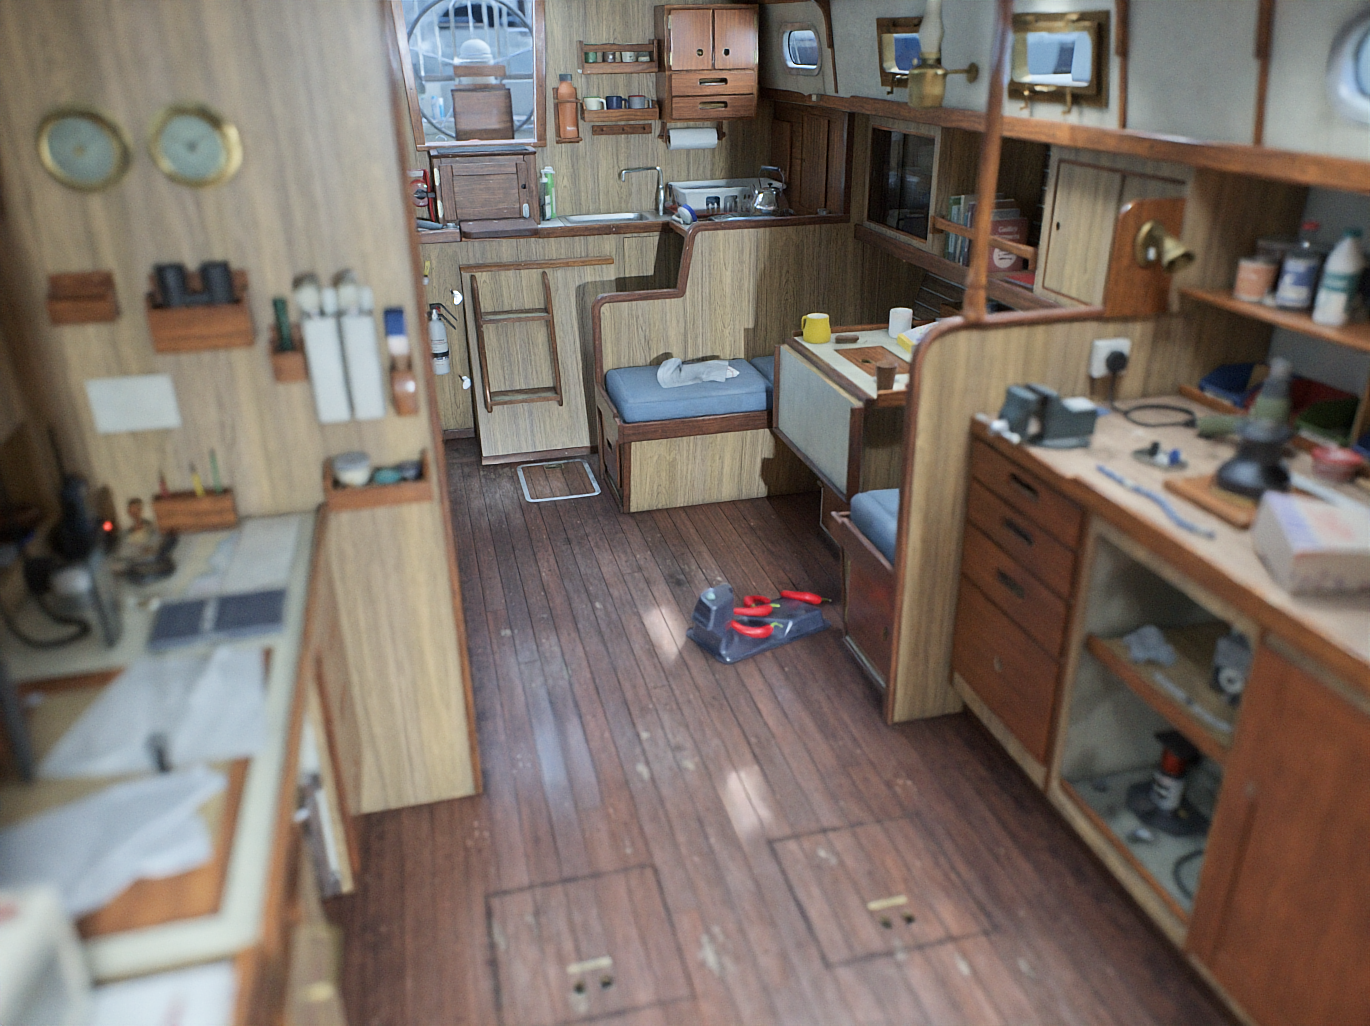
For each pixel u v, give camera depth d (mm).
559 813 2612
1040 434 2395
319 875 2081
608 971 2174
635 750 2836
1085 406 2387
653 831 2548
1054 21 2797
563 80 4793
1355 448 2260
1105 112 2698
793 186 5017
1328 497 2095
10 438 2056
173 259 2022
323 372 2100
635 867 2442
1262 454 2018
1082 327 2575
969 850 2477
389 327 2108
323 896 2111
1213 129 2353
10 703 1419
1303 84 2093
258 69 1932
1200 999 2098
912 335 3733
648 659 3245
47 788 1442
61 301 1954
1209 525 2010
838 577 3714
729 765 2772
